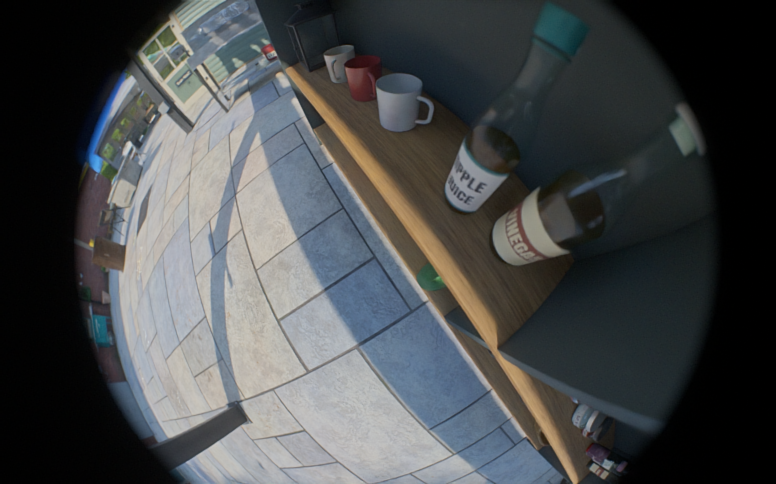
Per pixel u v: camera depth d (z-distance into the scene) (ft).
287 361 2.254
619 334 0.269
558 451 0.506
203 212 2.871
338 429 1.978
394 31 0.879
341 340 2.365
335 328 2.405
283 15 0.757
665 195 0.195
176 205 2.970
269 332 2.353
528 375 0.748
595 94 0.307
